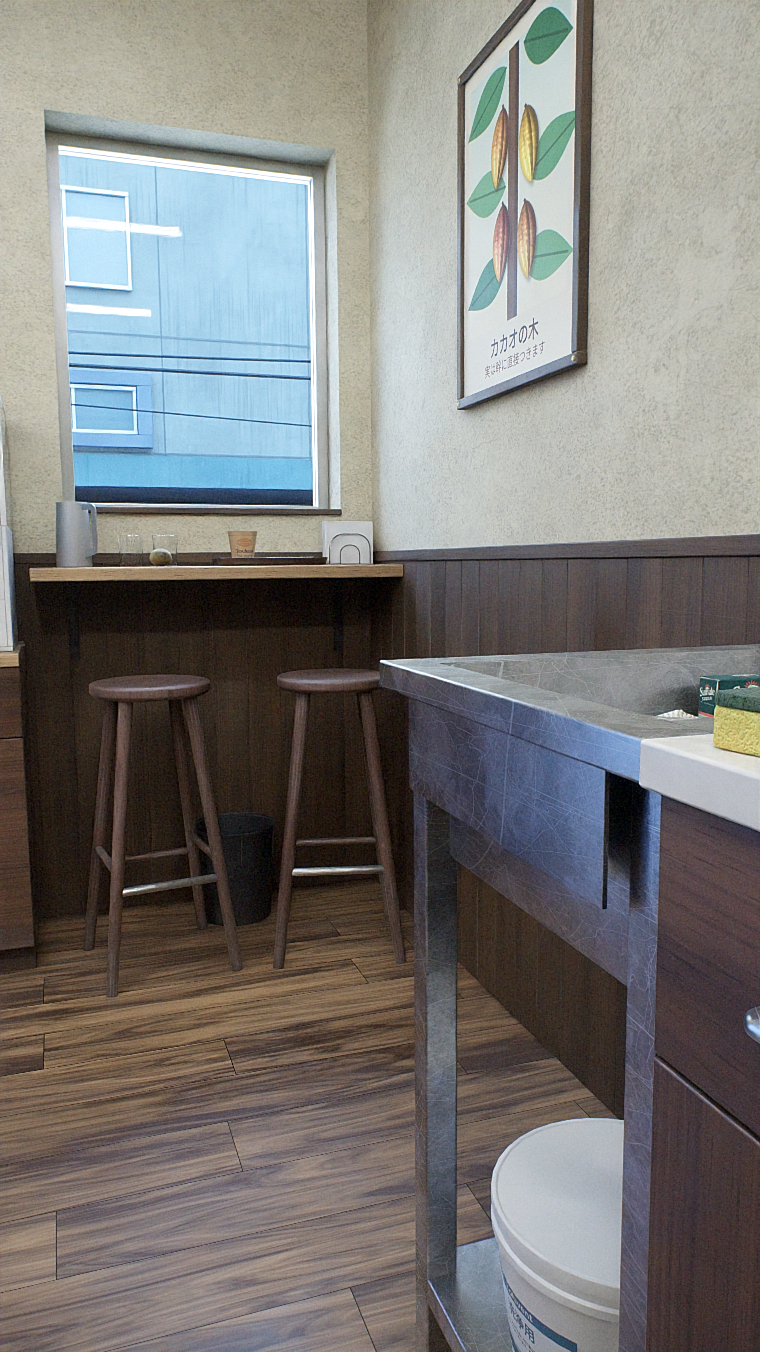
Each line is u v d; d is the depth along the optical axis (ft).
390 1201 4.940
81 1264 4.513
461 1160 5.273
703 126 4.558
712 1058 1.757
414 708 3.178
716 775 1.632
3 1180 5.135
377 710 9.587
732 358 4.443
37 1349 4.025
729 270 4.433
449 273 7.476
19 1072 6.228
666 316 4.898
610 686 3.505
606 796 2.080
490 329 6.730
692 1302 1.852
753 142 4.246
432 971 3.385
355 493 9.505
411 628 8.550
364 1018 6.927
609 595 5.457
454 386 7.489
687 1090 1.834
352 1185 5.069
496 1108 5.772
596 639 5.612
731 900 1.685
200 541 9.067
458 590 7.507
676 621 4.877
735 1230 1.718
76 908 9.046
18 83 8.133
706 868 1.747
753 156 4.250
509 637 6.696
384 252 8.865
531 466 6.351
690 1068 1.822
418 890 3.406
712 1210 1.779
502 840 2.581
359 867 7.847
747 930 1.649
